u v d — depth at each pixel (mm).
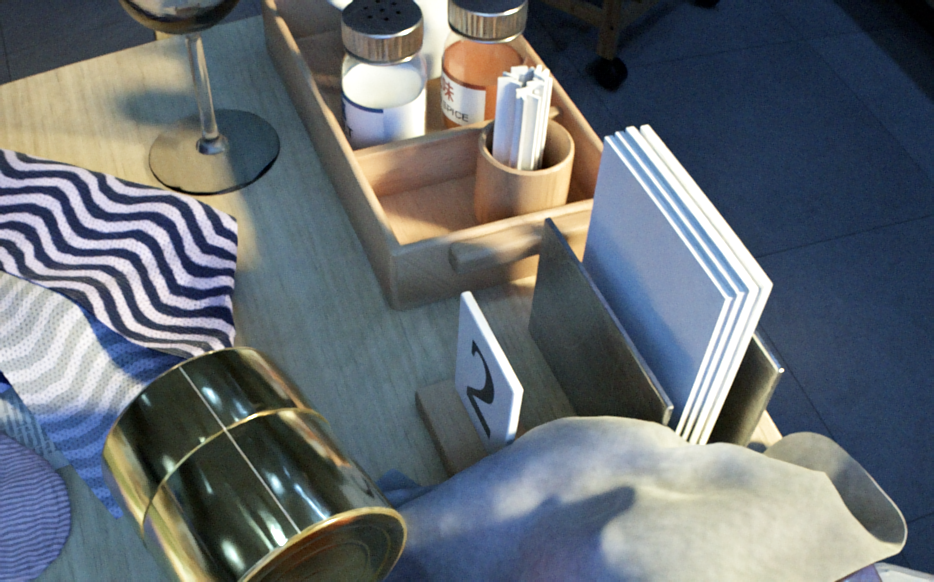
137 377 470
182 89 570
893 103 1589
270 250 505
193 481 353
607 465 369
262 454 352
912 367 1325
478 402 418
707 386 372
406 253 449
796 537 347
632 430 363
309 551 349
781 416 1296
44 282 474
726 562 336
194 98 565
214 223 494
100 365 471
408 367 467
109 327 463
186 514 353
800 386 1317
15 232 501
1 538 432
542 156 476
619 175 367
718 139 1547
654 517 347
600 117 1577
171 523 357
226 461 351
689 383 373
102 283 477
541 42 1676
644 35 1681
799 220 1459
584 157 490
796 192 1487
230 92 566
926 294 1385
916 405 1295
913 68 1636
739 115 1574
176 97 567
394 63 463
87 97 573
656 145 361
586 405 433
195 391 365
